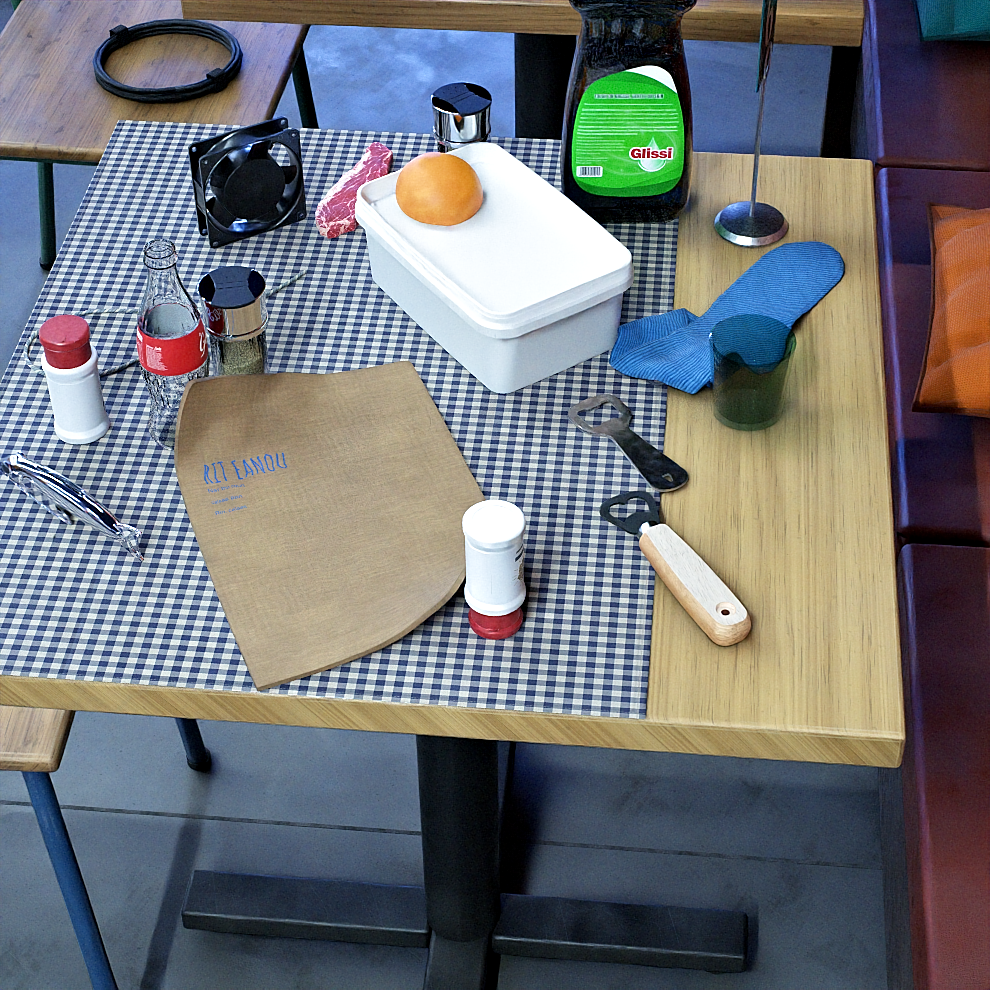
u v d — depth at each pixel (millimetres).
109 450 1574
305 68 2743
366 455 1560
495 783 1952
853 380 1628
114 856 2229
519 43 2487
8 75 2559
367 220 1668
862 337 1669
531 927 2090
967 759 1722
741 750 1375
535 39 2467
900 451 2017
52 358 1529
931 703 1769
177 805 2281
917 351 2132
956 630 1833
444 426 1584
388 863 2218
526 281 1612
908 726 1777
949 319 2064
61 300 1718
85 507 1484
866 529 1500
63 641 1424
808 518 1509
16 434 1590
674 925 2090
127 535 1472
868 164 1858
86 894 1880
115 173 1861
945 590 1871
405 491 1529
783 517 1510
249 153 1735
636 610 1439
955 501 1960
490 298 1596
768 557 1479
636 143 1736
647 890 2187
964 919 1601
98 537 1502
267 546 1486
